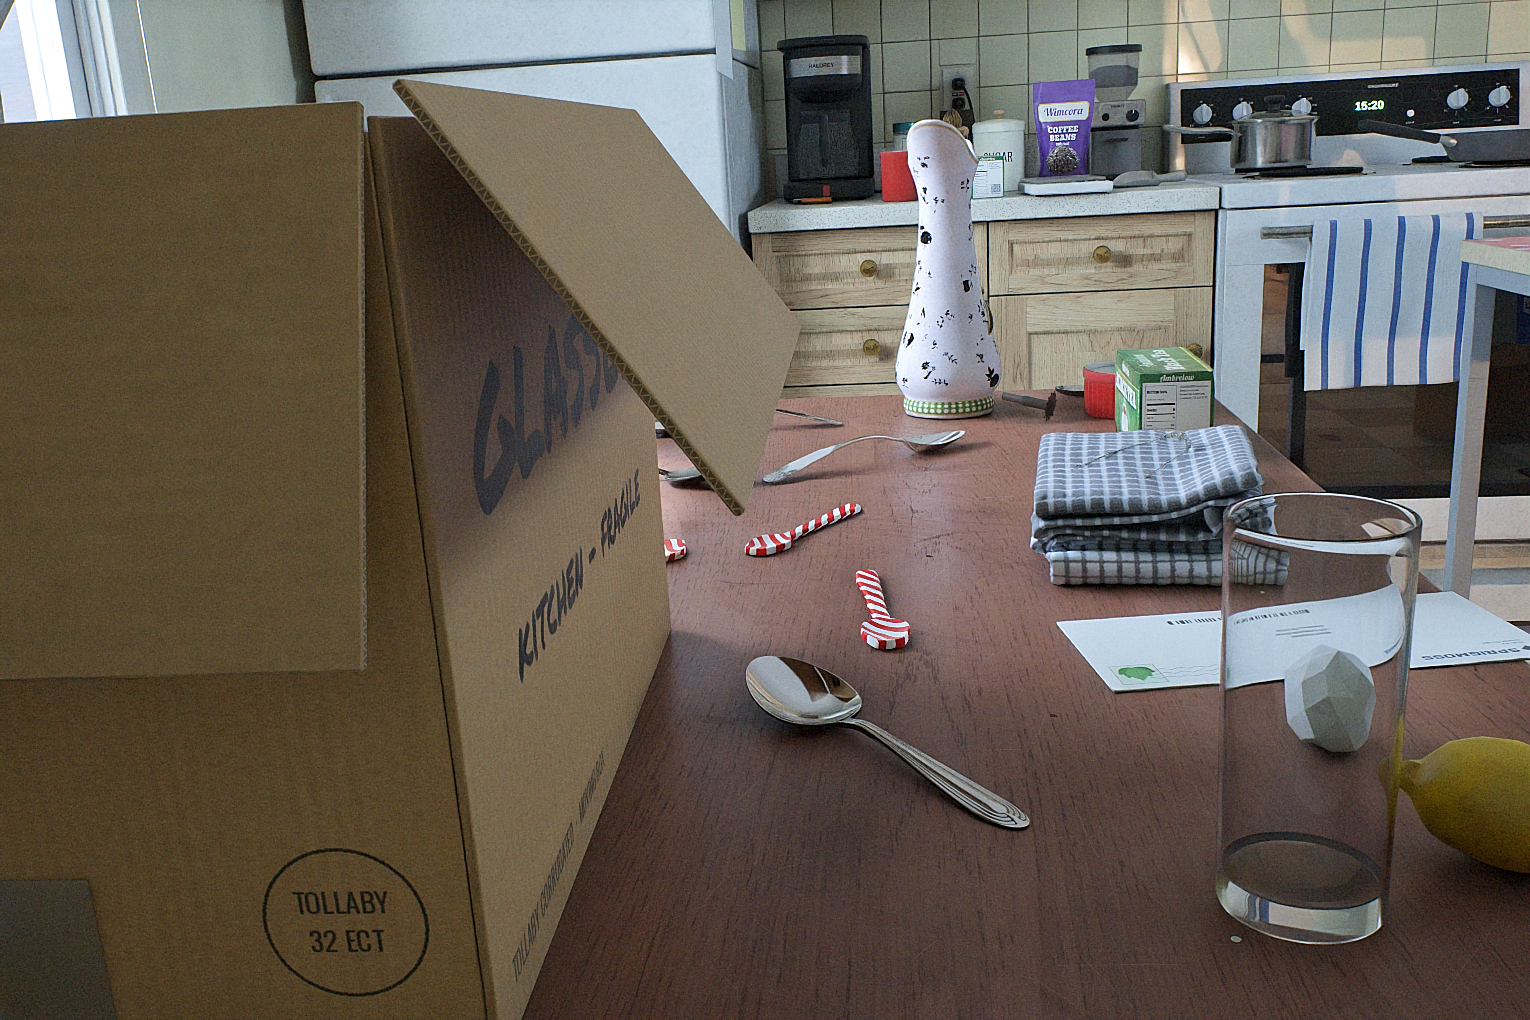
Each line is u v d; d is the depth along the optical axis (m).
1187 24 3.014
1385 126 2.511
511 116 0.452
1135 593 0.845
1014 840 0.560
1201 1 2.998
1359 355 2.465
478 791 0.424
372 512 0.393
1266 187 2.474
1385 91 2.945
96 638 0.351
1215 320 2.596
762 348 0.597
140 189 0.360
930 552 0.952
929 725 0.673
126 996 0.443
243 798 0.421
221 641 0.348
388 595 0.399
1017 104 3.098
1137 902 0.510
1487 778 0.502
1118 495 0.849
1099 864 0.538
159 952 0.437
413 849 0.421
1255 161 2.813
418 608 0.400
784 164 3.172
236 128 0.359
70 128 0.363
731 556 0.970
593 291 0.396
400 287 0.376
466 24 2.439
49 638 0.352
